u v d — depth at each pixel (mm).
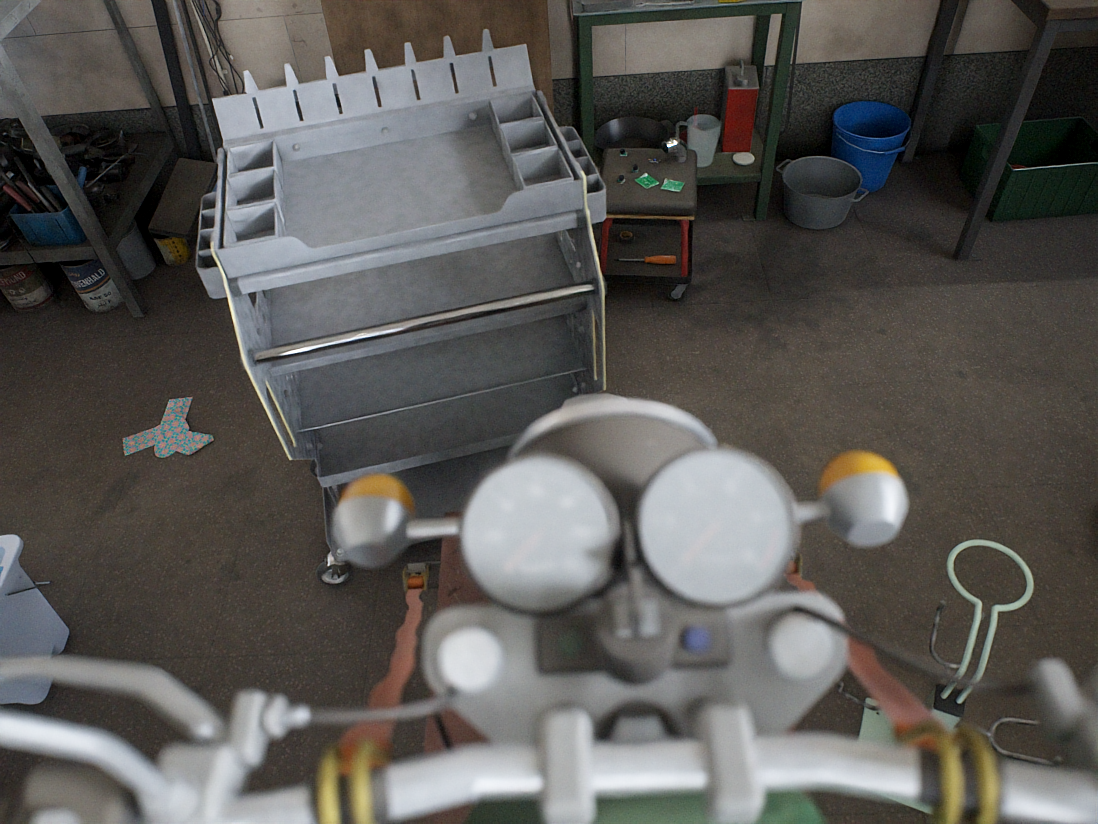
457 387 1846
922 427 2330
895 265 2812
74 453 2474
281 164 1632
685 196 2475
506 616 423
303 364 1596
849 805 1679
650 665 379
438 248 1460
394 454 1924
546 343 1923
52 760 1847
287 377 1765
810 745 344
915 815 1658
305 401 1847
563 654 411
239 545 2210
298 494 2314
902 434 2318
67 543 2251
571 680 414
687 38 2921
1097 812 304
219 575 2151
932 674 354
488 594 417
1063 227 2894
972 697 1810
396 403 1825
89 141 3054
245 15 2844
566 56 2966
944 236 2902
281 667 1966
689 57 2973
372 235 1469
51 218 2591
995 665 1855
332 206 1540
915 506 2154
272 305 1752
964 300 2673
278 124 1631
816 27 2894
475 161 1613
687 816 378
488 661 406
